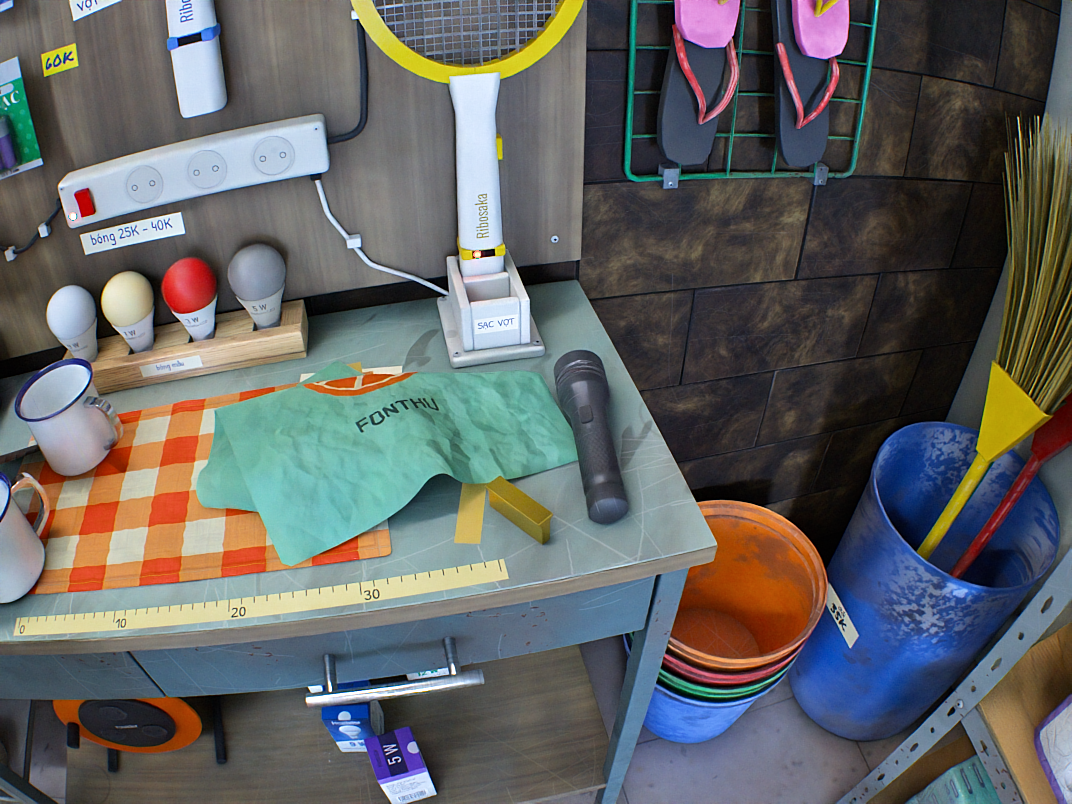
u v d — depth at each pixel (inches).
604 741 36.70
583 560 19.73
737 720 46.50
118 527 20.16
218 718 36.21
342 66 22.48
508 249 29.13
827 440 44.04
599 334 28.05
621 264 31.95
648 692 26.97
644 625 23.11
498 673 40.24
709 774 43.33
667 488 21.79
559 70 24.46
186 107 19.94
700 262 32.81
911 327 39.07
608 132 27.49
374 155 25.09
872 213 32.94
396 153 25.26
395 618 18.83
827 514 49.86
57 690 19.30
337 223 26.25
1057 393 27.37
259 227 25.73
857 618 38.37
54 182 21.68
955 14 25.75
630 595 21.55
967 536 43.37
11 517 16.85
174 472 22.10
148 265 25.31
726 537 44.02
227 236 25.58
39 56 18.23
